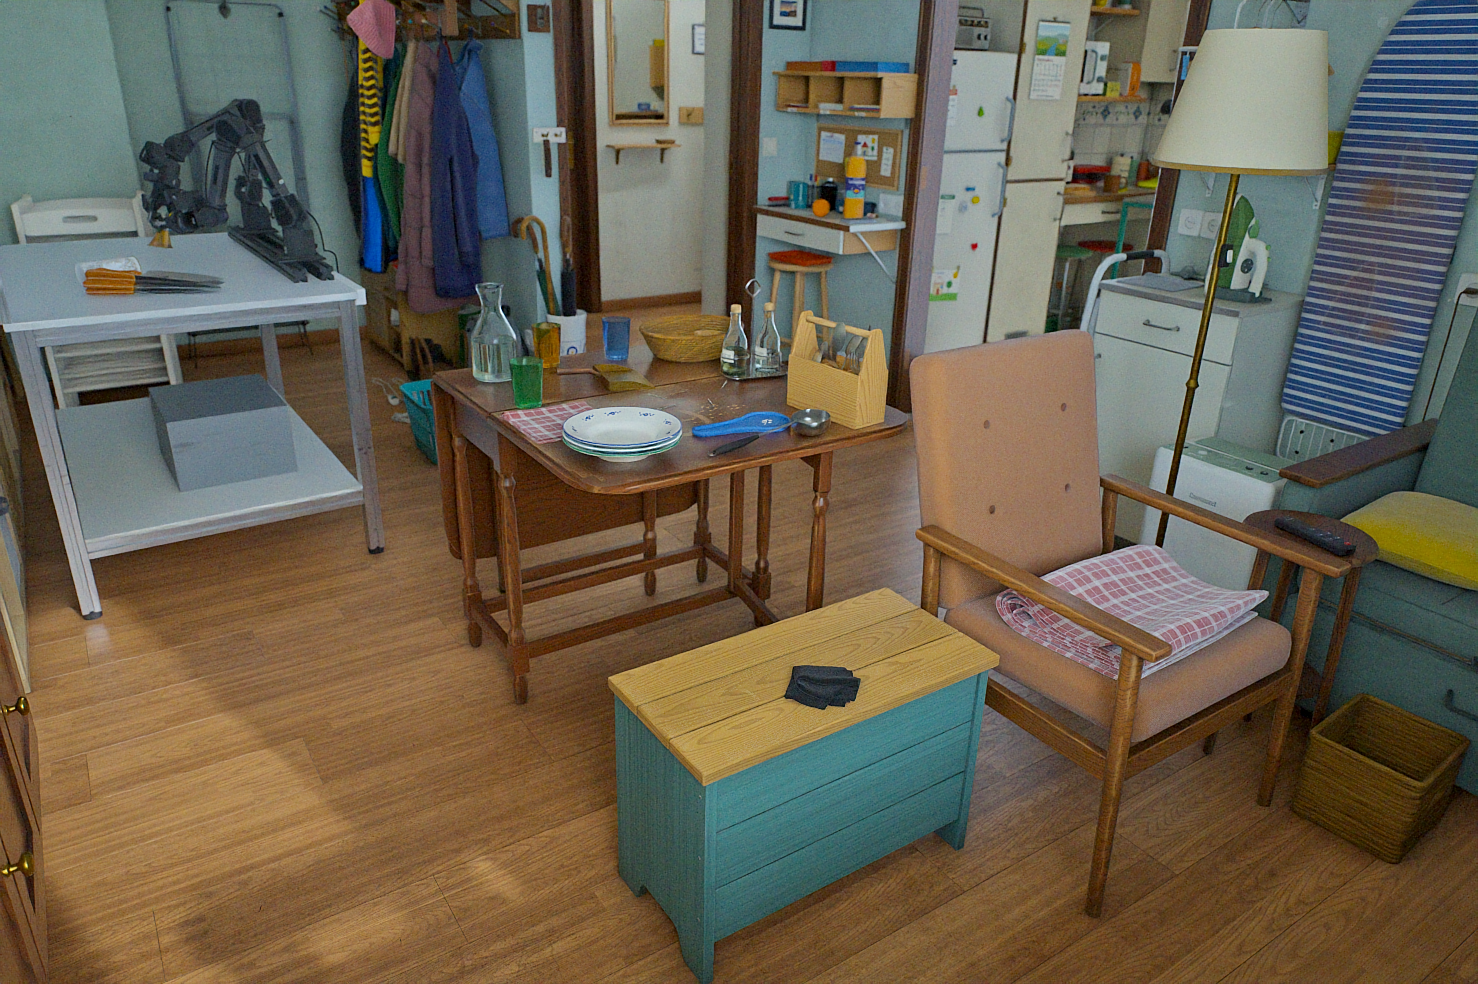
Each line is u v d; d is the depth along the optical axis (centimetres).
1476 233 259.9
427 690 247.1
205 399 310.2
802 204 463.3
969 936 180.2
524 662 238.3
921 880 192.5
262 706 239.2
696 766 152.1
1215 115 199.3
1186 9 546.7
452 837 200.1
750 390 231.3
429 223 402.3
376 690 246.5
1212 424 290.1
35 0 405.6
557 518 271.5
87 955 171.5
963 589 207.5
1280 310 287.8
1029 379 212.2
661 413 196.6
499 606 263.0
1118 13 527.1
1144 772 224.5
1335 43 278.8
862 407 206.7
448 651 263.9
